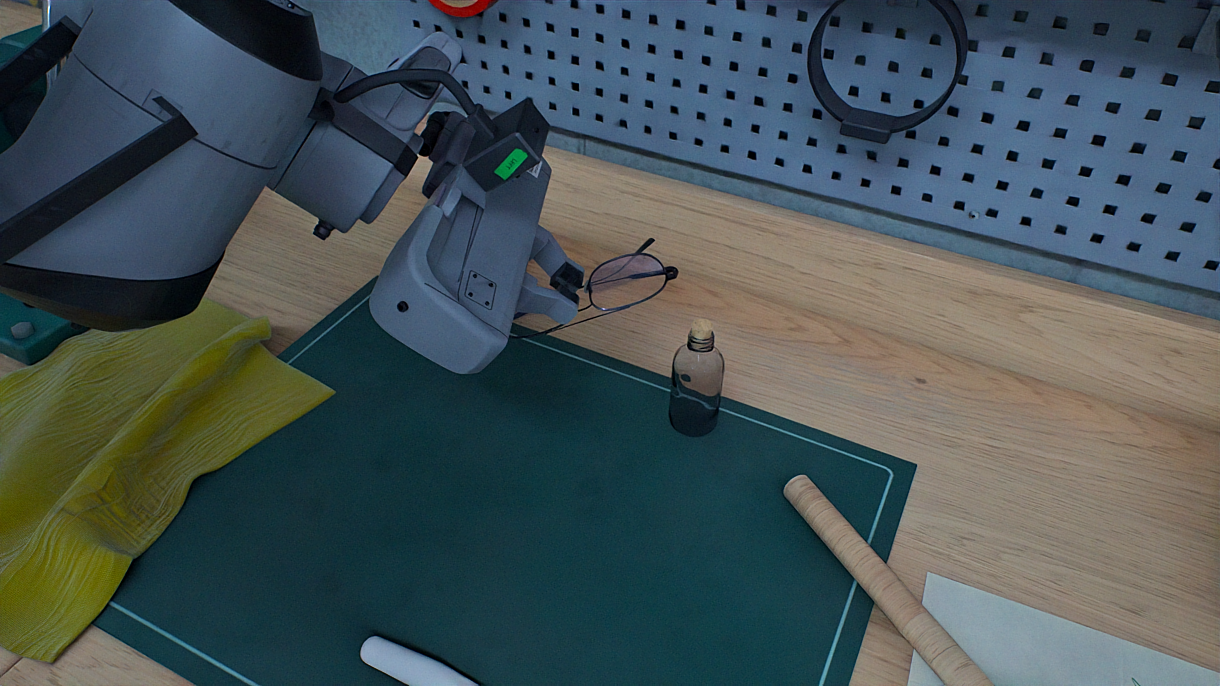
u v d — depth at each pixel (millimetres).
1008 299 717
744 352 769
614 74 774
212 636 550
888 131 637
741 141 753
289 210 937
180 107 375
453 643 548
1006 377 749
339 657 540
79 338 762
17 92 396
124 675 533
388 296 480
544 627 557
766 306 820
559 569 590
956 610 573
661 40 734
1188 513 640
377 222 922
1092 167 635
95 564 571
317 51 418
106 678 532
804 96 704
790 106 731
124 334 771
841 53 670
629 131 801
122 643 549
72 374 716
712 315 808
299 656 540
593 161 846
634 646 548
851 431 697
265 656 540
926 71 665
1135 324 681
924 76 668
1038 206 669
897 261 744
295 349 759
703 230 819
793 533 616
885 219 751
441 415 700
